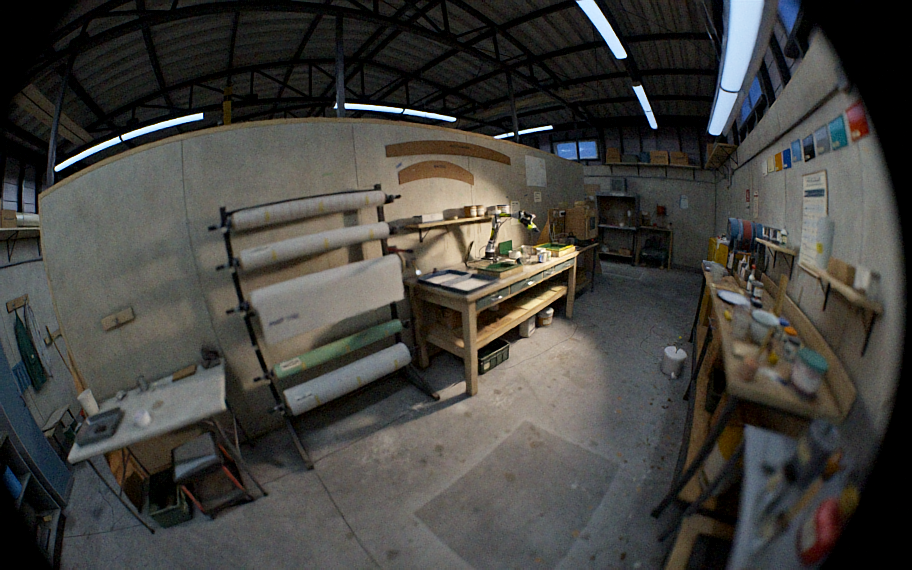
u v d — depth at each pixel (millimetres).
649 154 4528
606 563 653
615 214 5568
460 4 1933
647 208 4984
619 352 2286
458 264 2656
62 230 450
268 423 1686
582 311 3306
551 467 1302
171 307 1140
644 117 4034
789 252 649
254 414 1605
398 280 1752
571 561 729
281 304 1286
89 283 681
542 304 2668
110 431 534
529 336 2847
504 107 4298
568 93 3332
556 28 2279
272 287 1274
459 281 2059
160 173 921
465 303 1801
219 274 1337
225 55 1755
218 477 1118
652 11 1194
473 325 1859
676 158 3820
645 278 4342
